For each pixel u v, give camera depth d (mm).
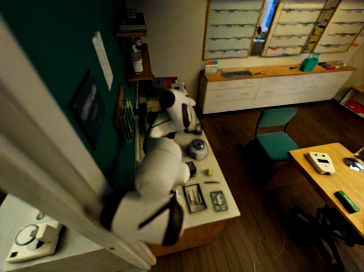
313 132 2807
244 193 1956
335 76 3007
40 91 241
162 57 2464
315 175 1313
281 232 1654
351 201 1109
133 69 1266
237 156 2377
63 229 861
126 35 964
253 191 1977
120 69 1010
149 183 366
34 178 273
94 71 526
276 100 3123
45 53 284
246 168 2224
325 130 2853
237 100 2909
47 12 307
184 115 627
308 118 3105
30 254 741
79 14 464
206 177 1090
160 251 1271
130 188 834
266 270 1430
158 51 2392
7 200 1834
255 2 2194
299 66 2980
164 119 647
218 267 1438
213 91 2657
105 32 748
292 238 1616
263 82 2746
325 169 1294
